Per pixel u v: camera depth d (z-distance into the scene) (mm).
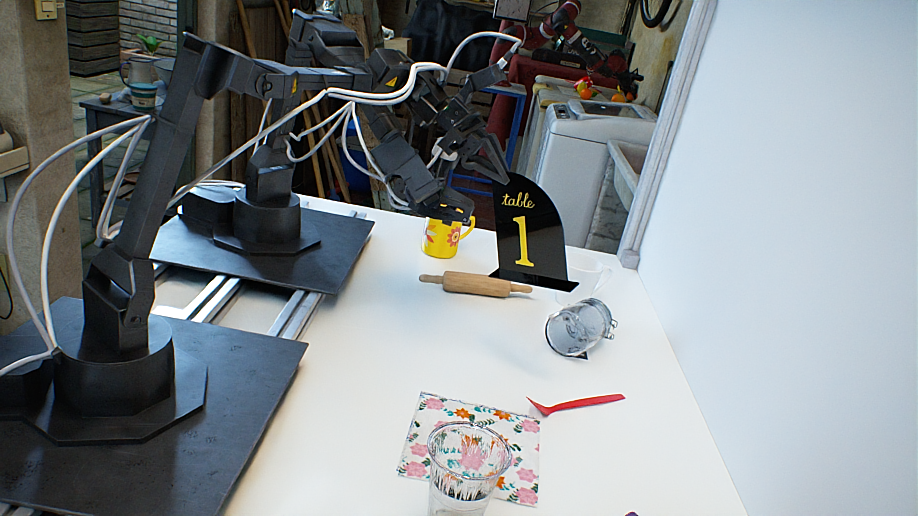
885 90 759
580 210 3241
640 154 2990
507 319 1273
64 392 755
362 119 3661
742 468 922
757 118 1094
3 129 1643
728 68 1271
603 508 846
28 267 1867
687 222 1335
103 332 764
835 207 815
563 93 3982
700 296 1193
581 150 3122
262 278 1150
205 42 747
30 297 1907
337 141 4275
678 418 1066
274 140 1208
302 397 944
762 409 898
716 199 1205
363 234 1411
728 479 946
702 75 1417
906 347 646
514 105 4894
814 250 844
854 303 741
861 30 833
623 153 2987
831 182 835
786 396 844
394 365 1060
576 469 907
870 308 712
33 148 1732
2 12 1585
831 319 779
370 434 897
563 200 3228
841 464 710
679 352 1243
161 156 729
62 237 1932
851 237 770
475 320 1247
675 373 1198
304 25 1069
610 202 3125
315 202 1666
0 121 1634
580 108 3237
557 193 3216
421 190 1069
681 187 1414
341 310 1191
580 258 1397
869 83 794
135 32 6332
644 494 885
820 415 765
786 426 831
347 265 1258
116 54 6319
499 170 997
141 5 6224
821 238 833
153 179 733
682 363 1217
